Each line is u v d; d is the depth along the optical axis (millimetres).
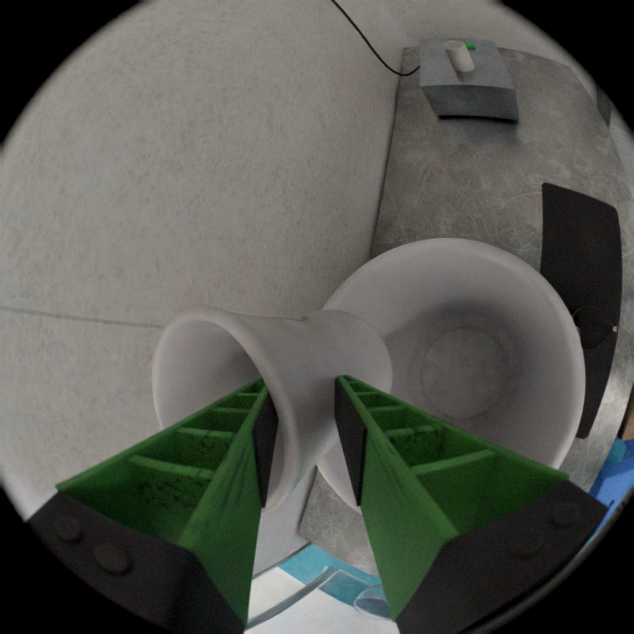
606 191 245
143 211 229
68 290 178
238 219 329
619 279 246
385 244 559
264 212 359
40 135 86
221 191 298
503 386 387
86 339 202
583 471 242
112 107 148
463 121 452
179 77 191
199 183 272
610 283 263
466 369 433
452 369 449
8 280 110
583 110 219
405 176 539
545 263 358
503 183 408
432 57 371
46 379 160
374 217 595
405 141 542
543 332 204
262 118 307
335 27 333
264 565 546
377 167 566
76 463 183
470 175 451
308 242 443
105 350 223
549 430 172
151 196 231
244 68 250
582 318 236
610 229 253
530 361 299
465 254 213
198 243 293
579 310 247
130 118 173
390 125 581
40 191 120
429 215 504
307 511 603
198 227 288
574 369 142
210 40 187
